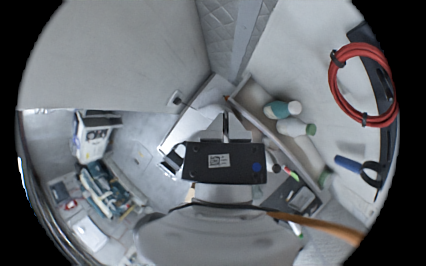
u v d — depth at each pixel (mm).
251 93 371
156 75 287
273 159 435
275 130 371
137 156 1729
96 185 1150
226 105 613
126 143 1740
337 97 83
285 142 369
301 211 579
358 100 57
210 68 596
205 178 91
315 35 66
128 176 1819
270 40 152
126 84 211
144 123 1650
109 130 1408
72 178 988
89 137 1011
